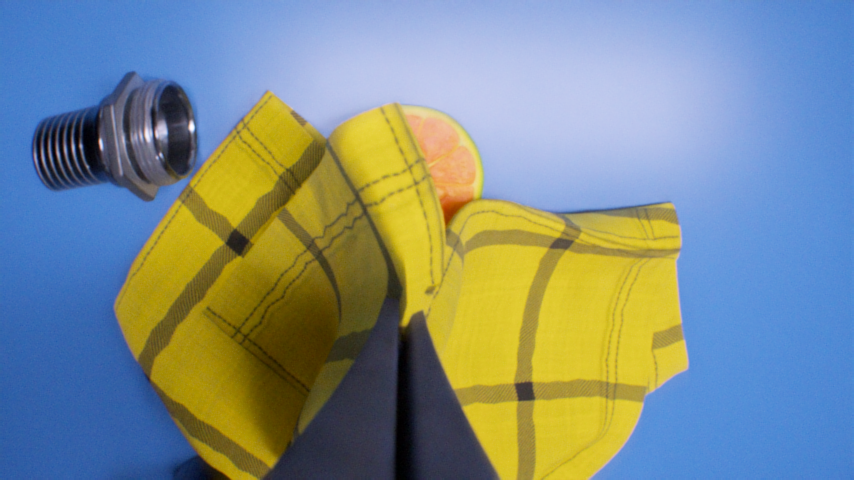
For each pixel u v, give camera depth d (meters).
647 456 0.334
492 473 0.114
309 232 0.249
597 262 0.291
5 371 0.286
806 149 0.313
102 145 0.236
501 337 0.299
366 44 0.279
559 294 0.301
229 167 0.274
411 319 0.162
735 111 0.304
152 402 0.298
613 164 0.302
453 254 0.216
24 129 0.267
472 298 0.281
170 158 0.268
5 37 0.258
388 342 0.147
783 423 0.343
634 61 0.294
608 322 0.312
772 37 0.299
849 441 0.354
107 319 0.288
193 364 0.277
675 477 0.339
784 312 0.328
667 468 0.337
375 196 0.170
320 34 0.276
